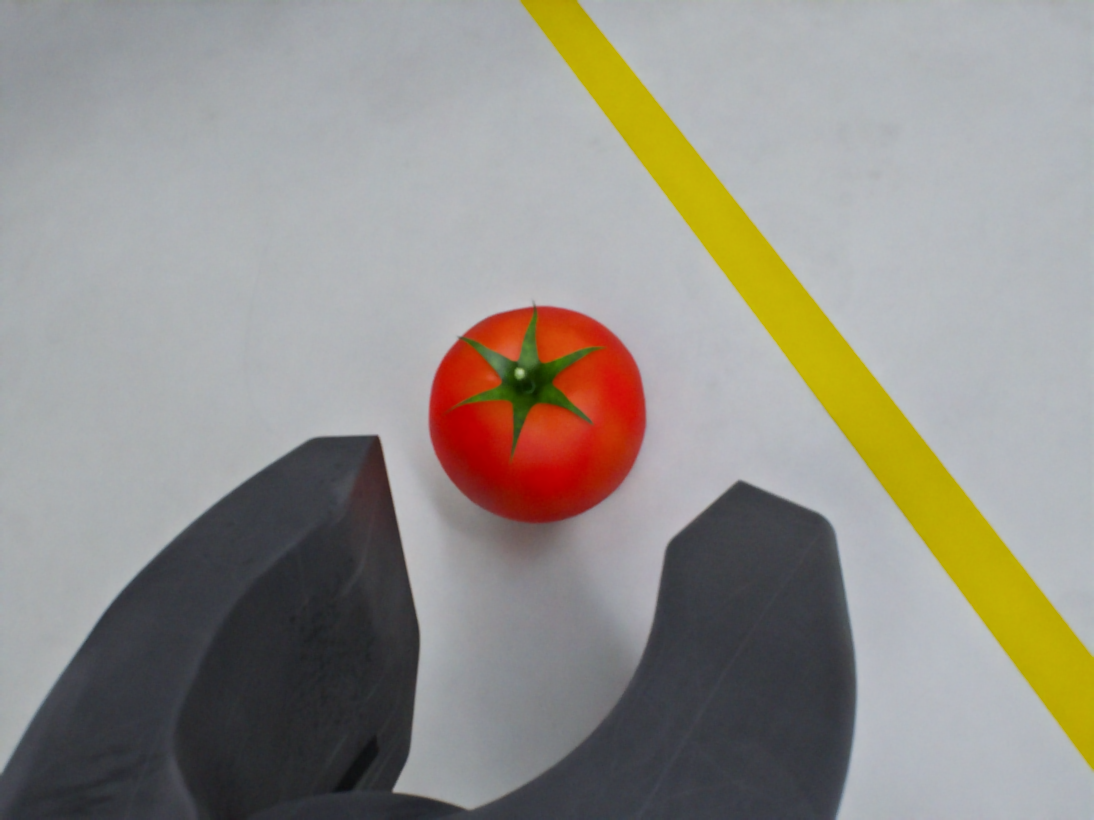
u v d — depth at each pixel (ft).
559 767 0.267
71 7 1.096
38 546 0.820
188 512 0.811
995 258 0.792
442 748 0.702
